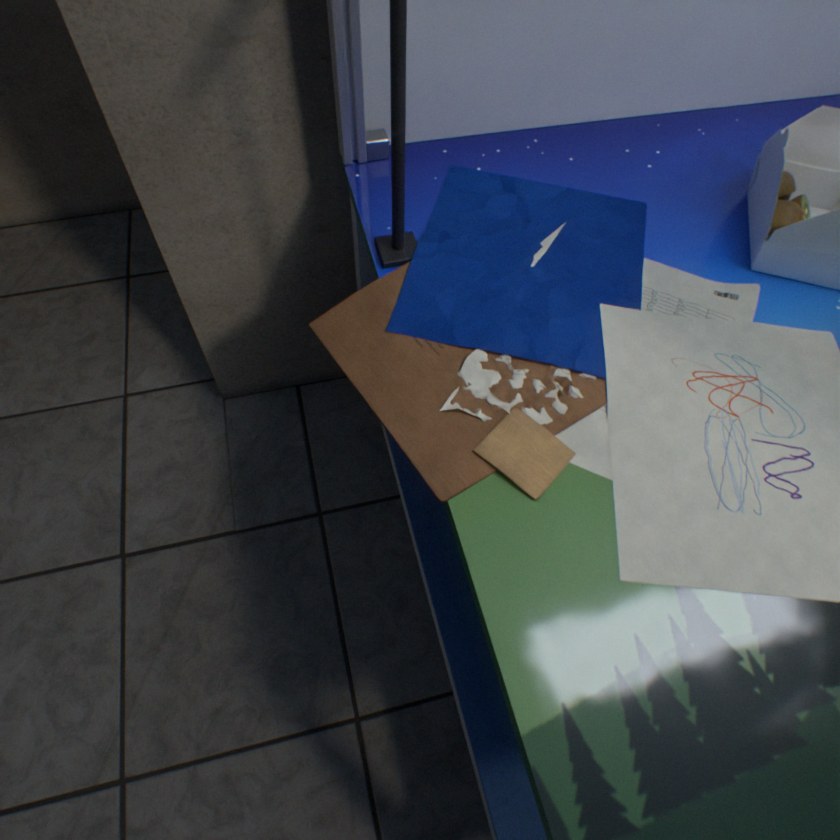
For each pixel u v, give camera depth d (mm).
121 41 855
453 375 767
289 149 1062
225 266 1238
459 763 1150
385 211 947
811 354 817
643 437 731
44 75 1607
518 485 683
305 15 891
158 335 1706
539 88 1029
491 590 622
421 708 1201
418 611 1309
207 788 1110
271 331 1430
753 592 630
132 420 1547
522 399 751
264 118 1004
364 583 1339
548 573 635
